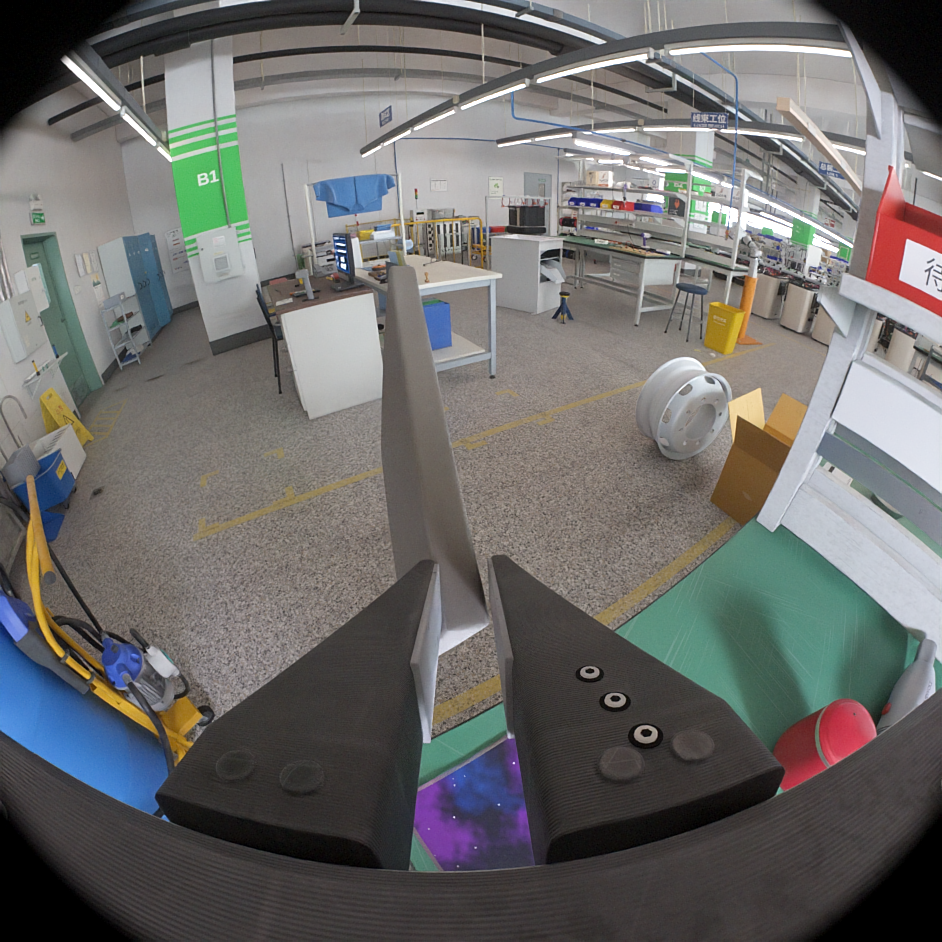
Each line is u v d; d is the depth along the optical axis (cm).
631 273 368.0
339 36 353.4
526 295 415.5
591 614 132.8
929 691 22.7
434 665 7.0
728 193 304.1
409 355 13.3
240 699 105.9
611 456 206.7
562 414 242.6
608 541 159.8
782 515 54.2
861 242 29.1
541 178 893.4
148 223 526.1
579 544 159.4
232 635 125.4
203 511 179.8
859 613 41.3
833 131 436.5
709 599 48.3
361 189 294.9
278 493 190.3
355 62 471.5
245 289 364.2
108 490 195.4
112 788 47.6
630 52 155.4
